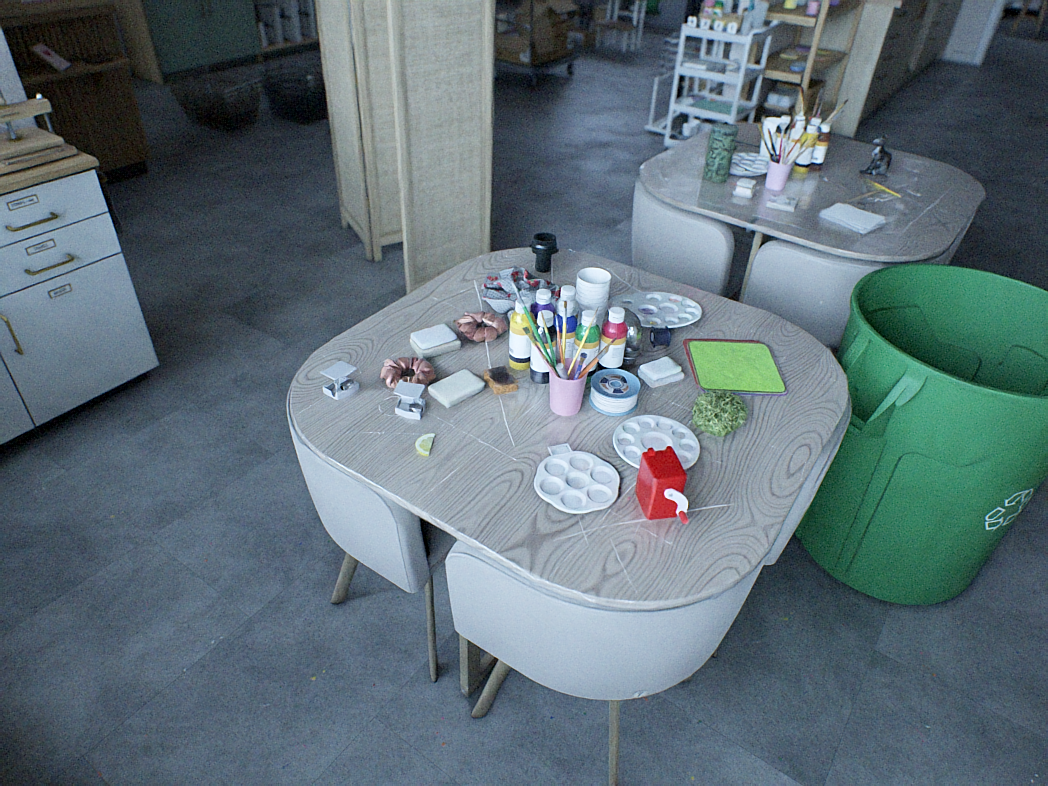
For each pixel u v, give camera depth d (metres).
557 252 1.947
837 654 1.931
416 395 1.450
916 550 1.916
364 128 3.203
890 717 1.796
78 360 2.477
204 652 1.880
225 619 1.960
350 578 1.956
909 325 2.118
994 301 2.021
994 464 1.700
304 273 3.486
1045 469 1.753
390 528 1.409
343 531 1.556
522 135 5.173
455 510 1.283
